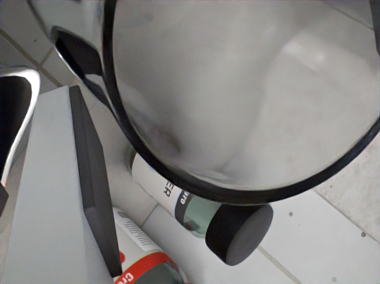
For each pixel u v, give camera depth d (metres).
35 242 0.114
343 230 0.483
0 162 0.351
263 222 0.447
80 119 0.135
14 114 0.344
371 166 0.493
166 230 0.530
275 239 0.499
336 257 0.481
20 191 0.124
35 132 0.135
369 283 0.469
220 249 0.435
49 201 0.120
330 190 0.499
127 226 0.464
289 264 0.491
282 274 0.491
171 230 0.529
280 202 0.504
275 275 0.493
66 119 0.135
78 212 0.117
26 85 0.336
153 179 0.458
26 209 0.120
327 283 0.479
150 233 0.535
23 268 0.111
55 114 0.137
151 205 0.535
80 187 0.123
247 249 0.451
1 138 0.349
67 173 0.124
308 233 0.491
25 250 0.113
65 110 0.137
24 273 0.110
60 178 0.124
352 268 0.475
